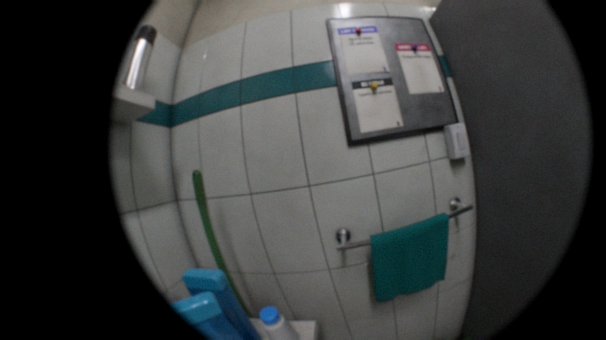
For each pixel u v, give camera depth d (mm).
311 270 418
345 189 452
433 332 415
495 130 375
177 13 355
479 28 327
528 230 253
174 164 403
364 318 409
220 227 404
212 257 385
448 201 475
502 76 310
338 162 458
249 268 398
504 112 332
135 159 242
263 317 168
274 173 439
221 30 467
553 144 198
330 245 432
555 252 154
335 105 472
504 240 334
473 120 460
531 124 253
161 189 330
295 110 461
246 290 384
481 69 376
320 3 510
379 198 458
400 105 478
